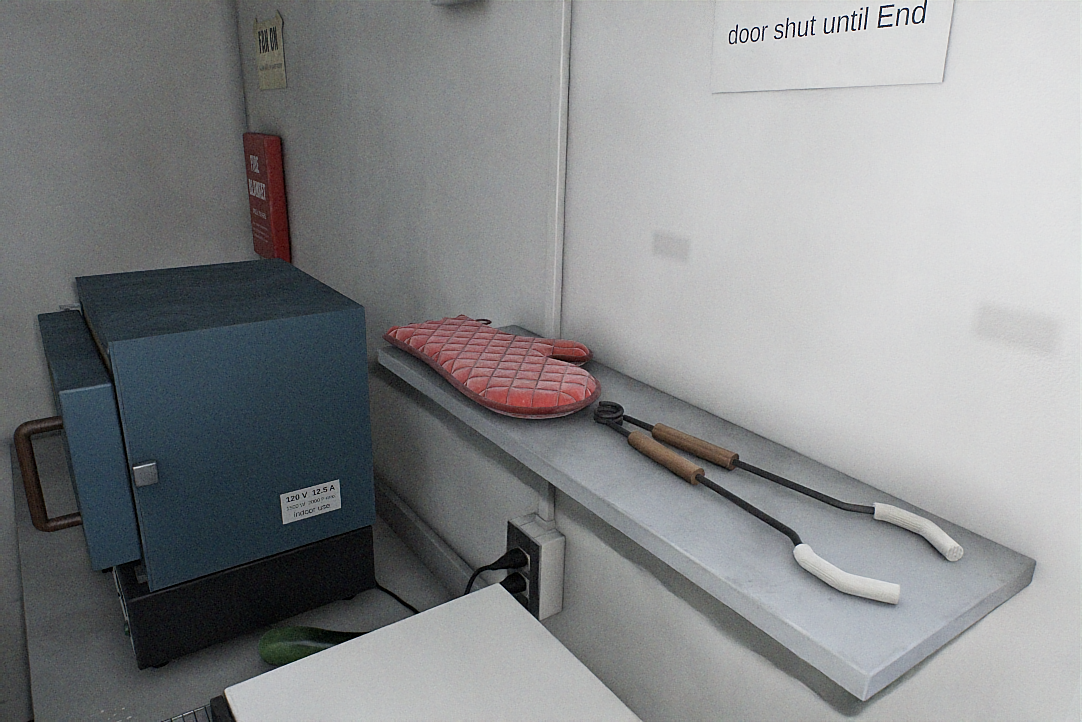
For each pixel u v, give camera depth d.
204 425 1.022
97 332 1.039
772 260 0.655
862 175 0.574
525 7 0.882
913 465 0.580
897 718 0.630
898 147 0.548
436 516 1.344
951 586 0.483
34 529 1.450
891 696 0.631
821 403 0.639
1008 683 0.548
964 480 0.549
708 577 0.496
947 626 0.451
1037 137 0.474
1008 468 0.522
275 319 1.037
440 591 1.302
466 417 0.743
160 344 0.961
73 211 1.750
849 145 0.579
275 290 1.185
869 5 0.545
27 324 1.761
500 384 0.724
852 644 0.428
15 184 1.673
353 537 1.222
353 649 0.802
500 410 0.702
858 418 0.612
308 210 1.631
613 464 0.632
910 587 0.481
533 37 0.879
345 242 1.483
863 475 0.617
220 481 1.057
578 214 0.866
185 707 1.044
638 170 0.773
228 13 1.817
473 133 1.024
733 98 0.660
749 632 0.754
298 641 1.101
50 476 1.648
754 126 0.647
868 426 0.606
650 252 0.779
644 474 0.616
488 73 0.969
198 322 1.013
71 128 1.703
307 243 1.674
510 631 0.835
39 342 1.785
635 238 0.794
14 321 1.744
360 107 1.316
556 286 0.909
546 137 0.891
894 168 0.553
